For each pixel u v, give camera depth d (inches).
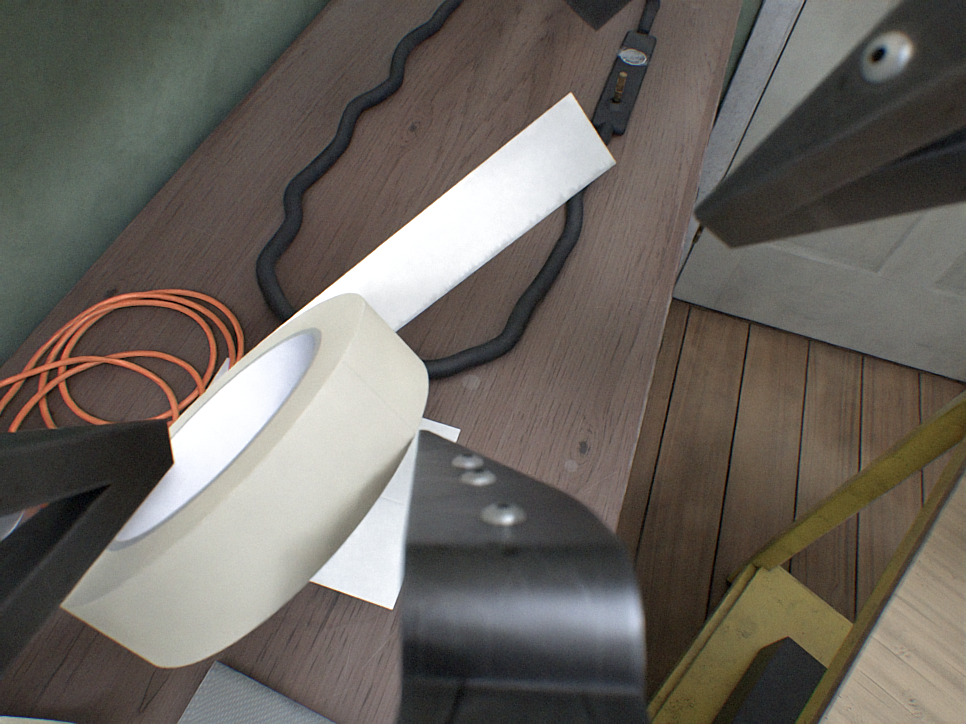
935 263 51.12
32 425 17.43
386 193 22.77
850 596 49.12
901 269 52.56
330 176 23.09
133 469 4.74
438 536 2.32
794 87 44.06
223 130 24.13
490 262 21.29
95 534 4.40
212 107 24.71
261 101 25.13
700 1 30.59
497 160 6.37
